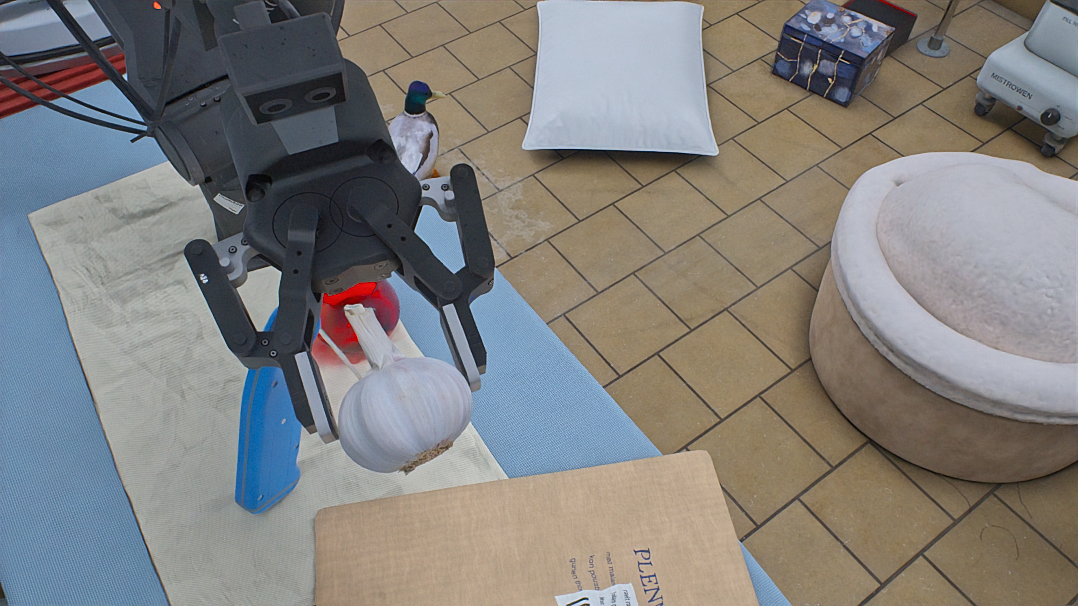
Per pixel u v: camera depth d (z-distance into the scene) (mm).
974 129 2145
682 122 2007
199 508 558
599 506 553
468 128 2178
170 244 705
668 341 1750
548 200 2011
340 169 378
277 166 363
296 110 336
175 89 581
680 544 536
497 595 517
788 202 1996
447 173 2074
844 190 2018
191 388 617
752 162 2083
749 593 516
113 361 633
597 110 2022
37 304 670
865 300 1429
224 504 560
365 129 369
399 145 1908
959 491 1536
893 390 1470
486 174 2070
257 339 351
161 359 633
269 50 303
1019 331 1325
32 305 669
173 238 710
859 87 2182
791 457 1581
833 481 1550
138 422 600
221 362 631
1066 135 1972
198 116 579
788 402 1655
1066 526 1494
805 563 1456
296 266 354
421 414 321
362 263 364
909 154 2092
